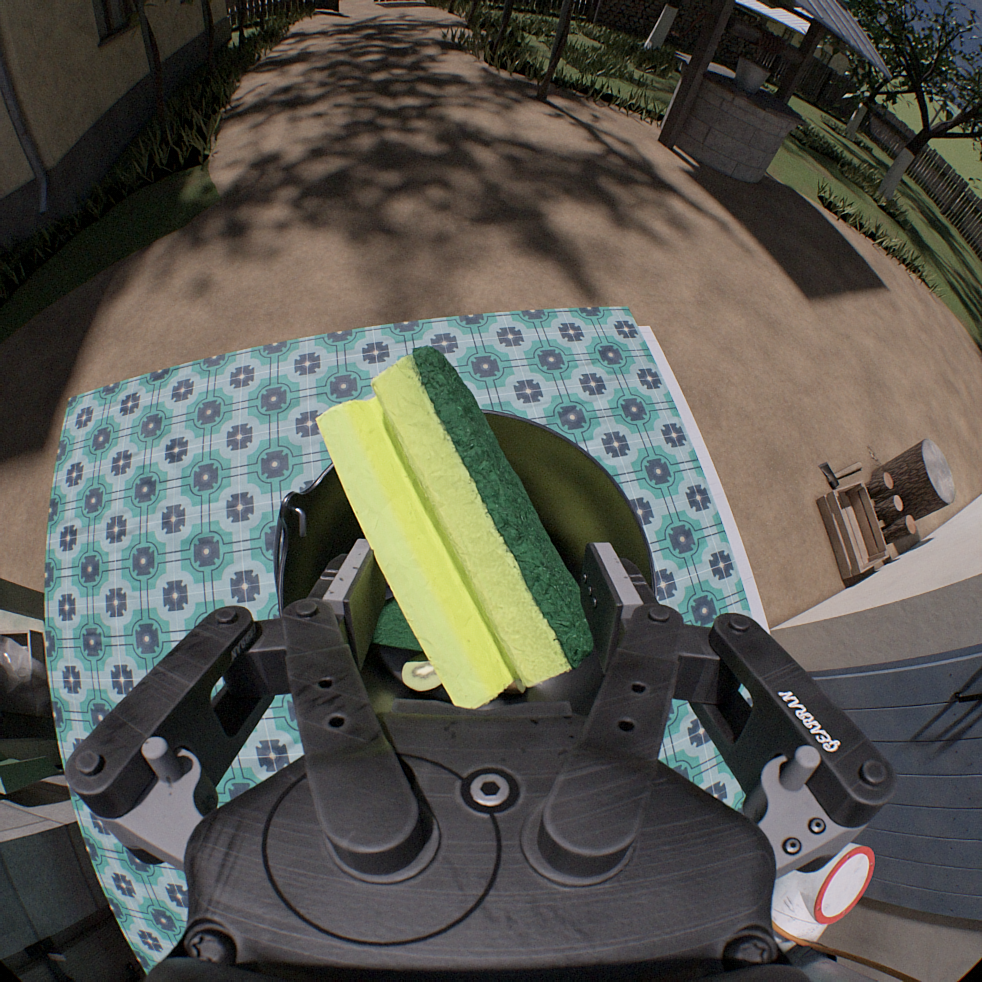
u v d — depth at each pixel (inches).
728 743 3.00
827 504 65.95
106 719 2.01
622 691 2.57
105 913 11.61
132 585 20.13
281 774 2.07
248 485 23.55
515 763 2.30
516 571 4.61
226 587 21.18
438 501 4.83
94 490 21.72
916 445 61.91
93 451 22.66
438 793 2.07
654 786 2.06
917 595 32.36
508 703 19.19
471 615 5.07
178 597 20.45
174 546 21.48
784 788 2.04
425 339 28.95
